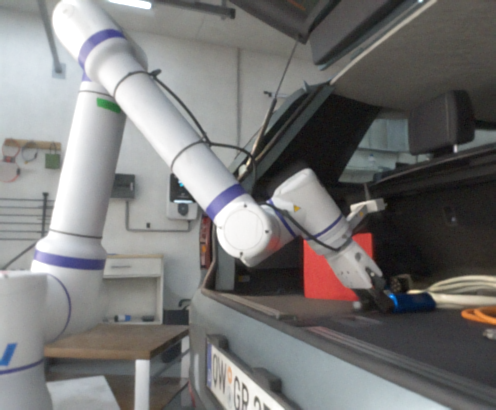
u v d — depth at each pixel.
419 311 1.009
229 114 3.828
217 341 0.871
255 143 1.422
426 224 1.520
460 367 0.534
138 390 1.748
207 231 1.360
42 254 0.939
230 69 3.867
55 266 0.930
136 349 1.792
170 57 3.679
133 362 3.236
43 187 3.248
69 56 3.390
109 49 0.831
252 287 1.475
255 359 0.725
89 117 0.969
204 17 3.394
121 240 3.416
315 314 0.961
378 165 4.354
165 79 3.648
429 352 0.611
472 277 1.267
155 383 2.224
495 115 1.846
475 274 1.393
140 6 3.228
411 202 1.552
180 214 3.482
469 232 1.357
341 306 1.094
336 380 0.497
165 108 0.818
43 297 0.825
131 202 3.467
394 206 1.645
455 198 1.361
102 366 3.126
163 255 3.244
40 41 3.324
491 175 1.123
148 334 2.103
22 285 0.776
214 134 3.763
